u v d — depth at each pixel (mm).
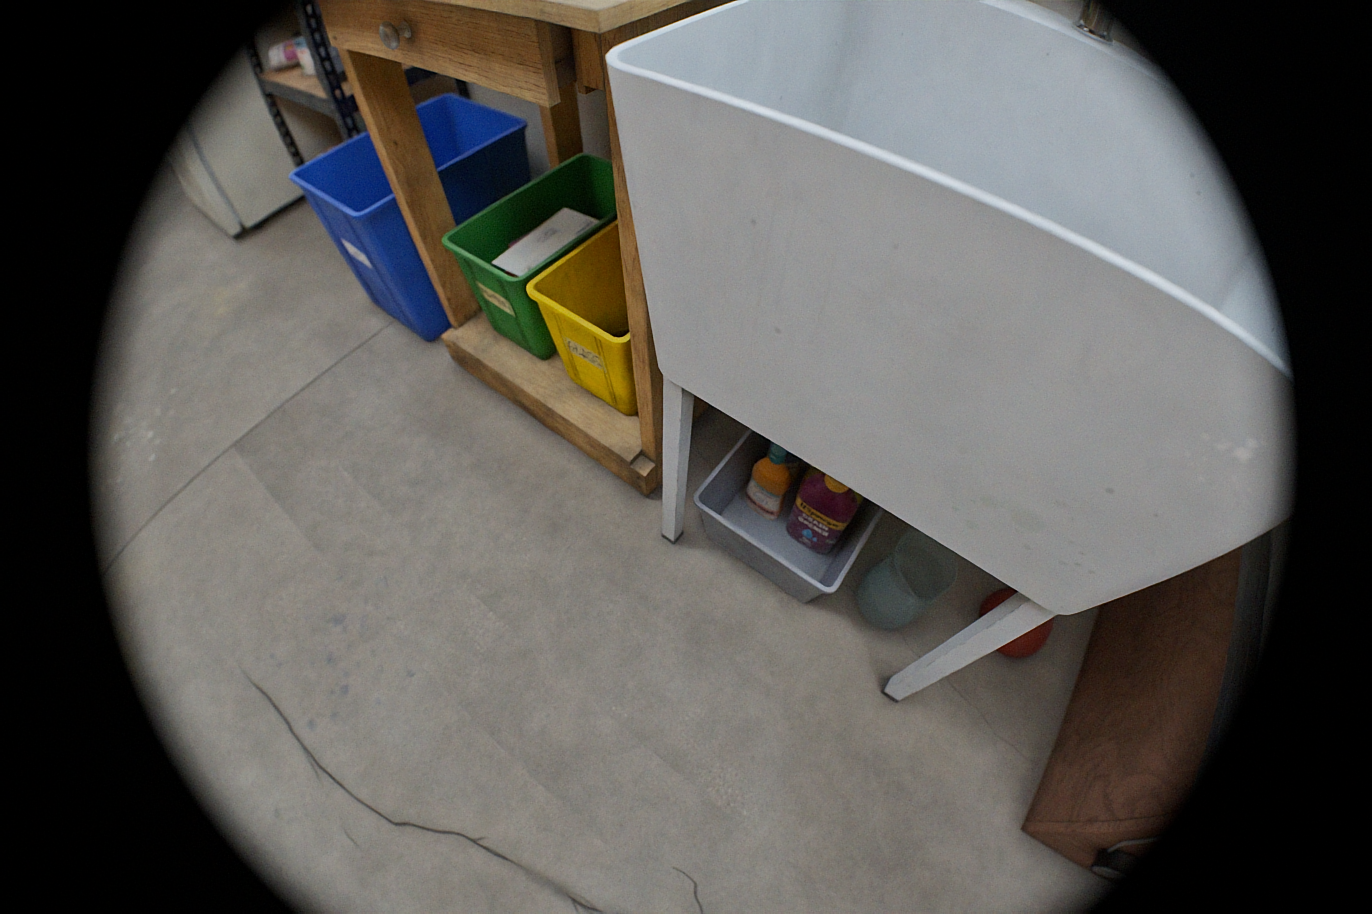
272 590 1013
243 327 1429
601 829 818
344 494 1141
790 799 849
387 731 884
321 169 1183
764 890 774
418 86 1585
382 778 842
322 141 1707
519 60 495
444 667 951
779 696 940
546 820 822
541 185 1171
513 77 517
